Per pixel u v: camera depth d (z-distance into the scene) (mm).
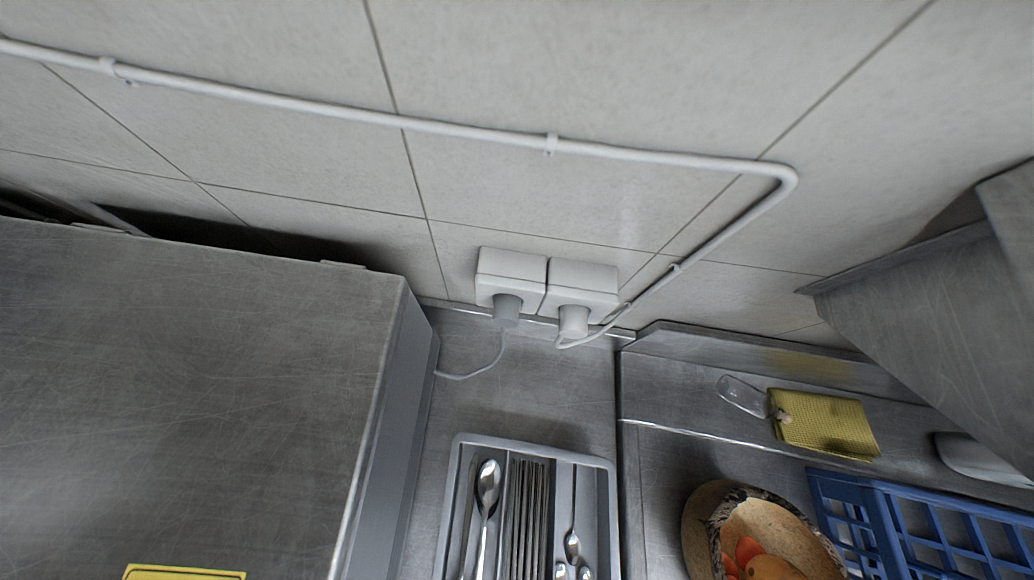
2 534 283
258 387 317
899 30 162
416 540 558
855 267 323
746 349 526
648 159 228
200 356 325
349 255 480
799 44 169
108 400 313
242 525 283
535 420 620
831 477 567
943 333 280
